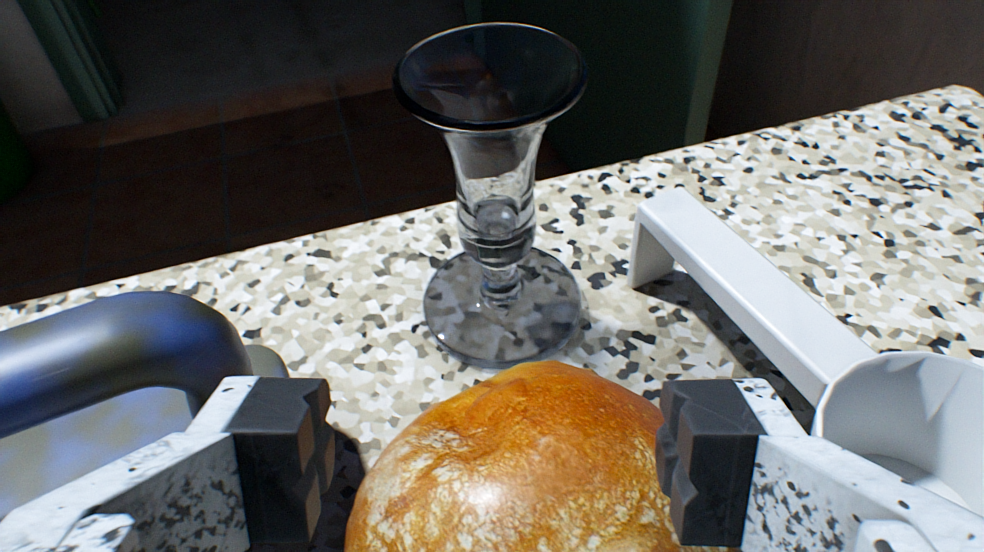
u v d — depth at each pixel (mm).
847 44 1189
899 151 321
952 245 279
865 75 1167
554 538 144
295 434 89
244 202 1580
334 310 272
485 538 145
